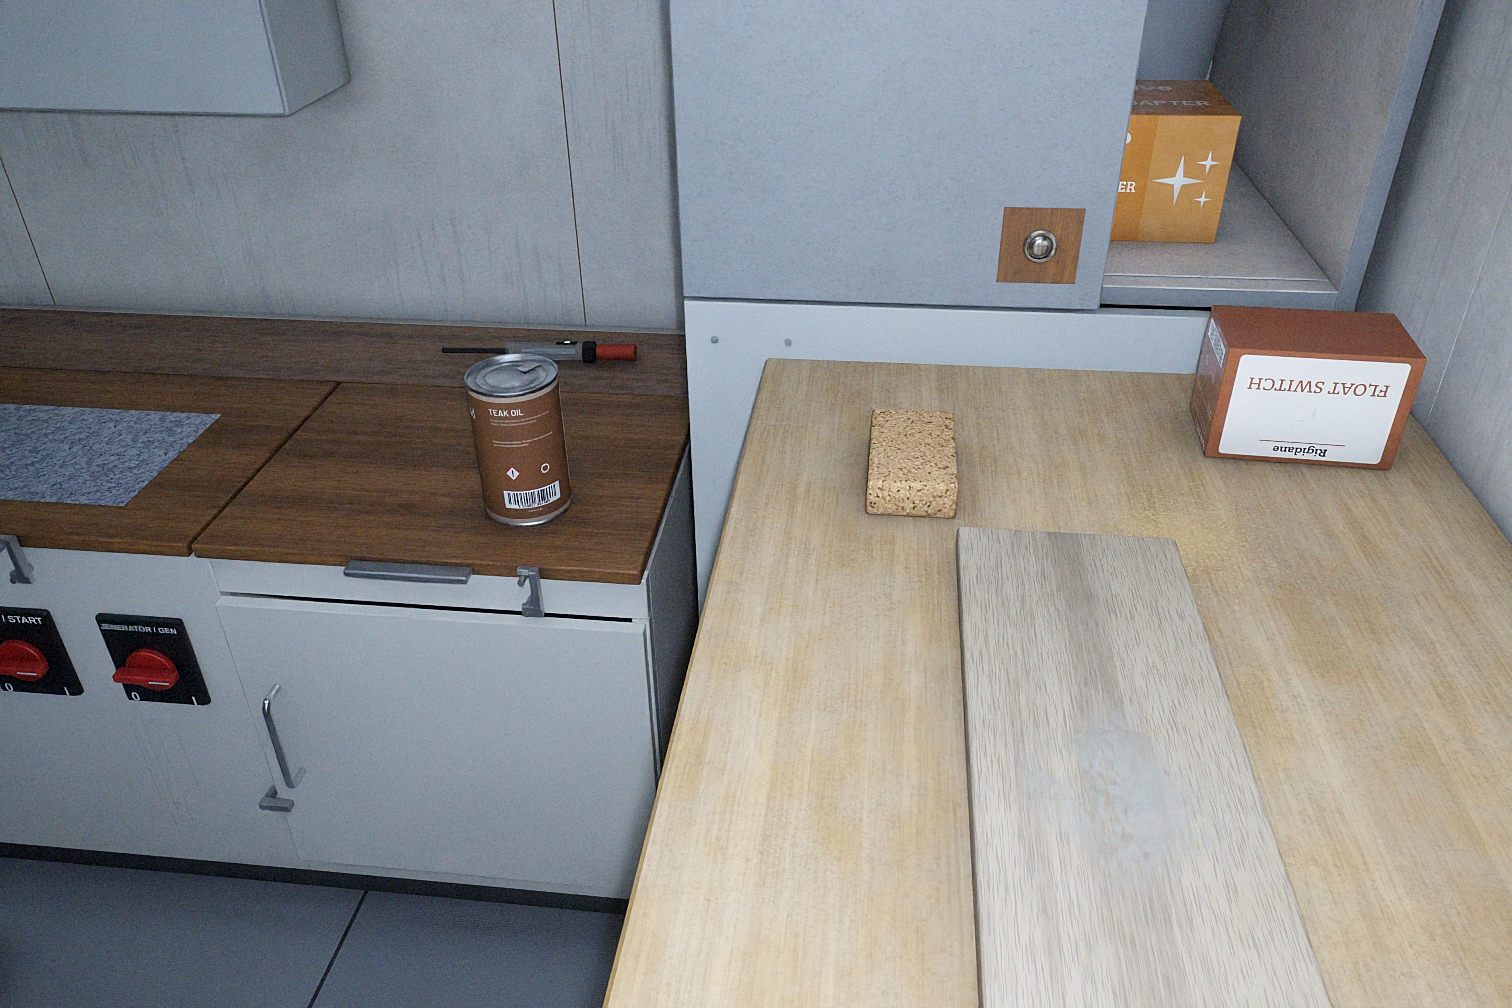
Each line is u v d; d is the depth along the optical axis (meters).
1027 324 1.042
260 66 1.429
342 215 1.739
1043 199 0.980
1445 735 0.621
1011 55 0.922
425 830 1.500
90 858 1.688
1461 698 0.645
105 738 1.509
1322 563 0.754
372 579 1.304
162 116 1.691
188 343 1.752
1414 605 0.716
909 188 0.989
